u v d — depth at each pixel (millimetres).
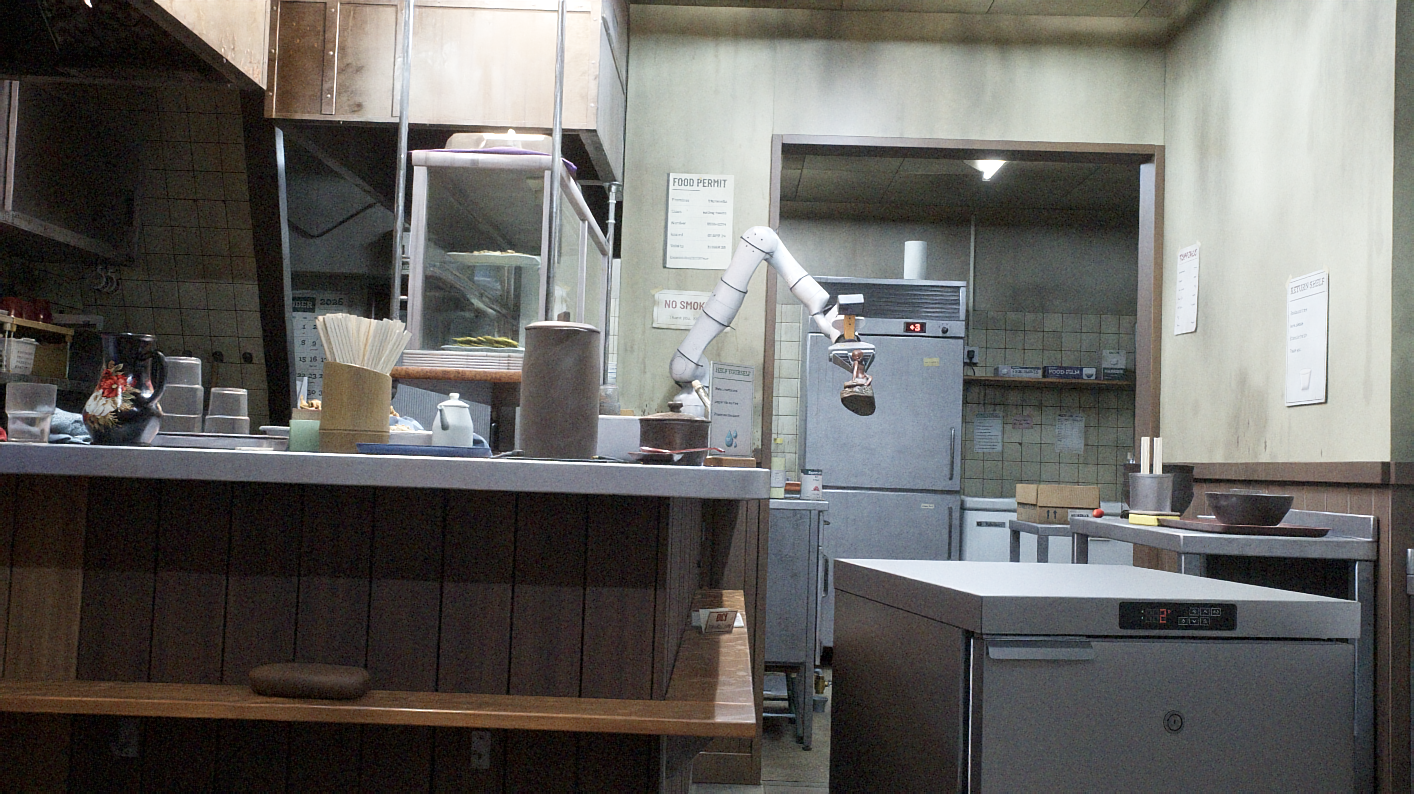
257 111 4554
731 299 3751
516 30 3373
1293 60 3183
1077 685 1876
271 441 2016
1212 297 3654
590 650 1817
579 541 1826
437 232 2935
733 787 3986
